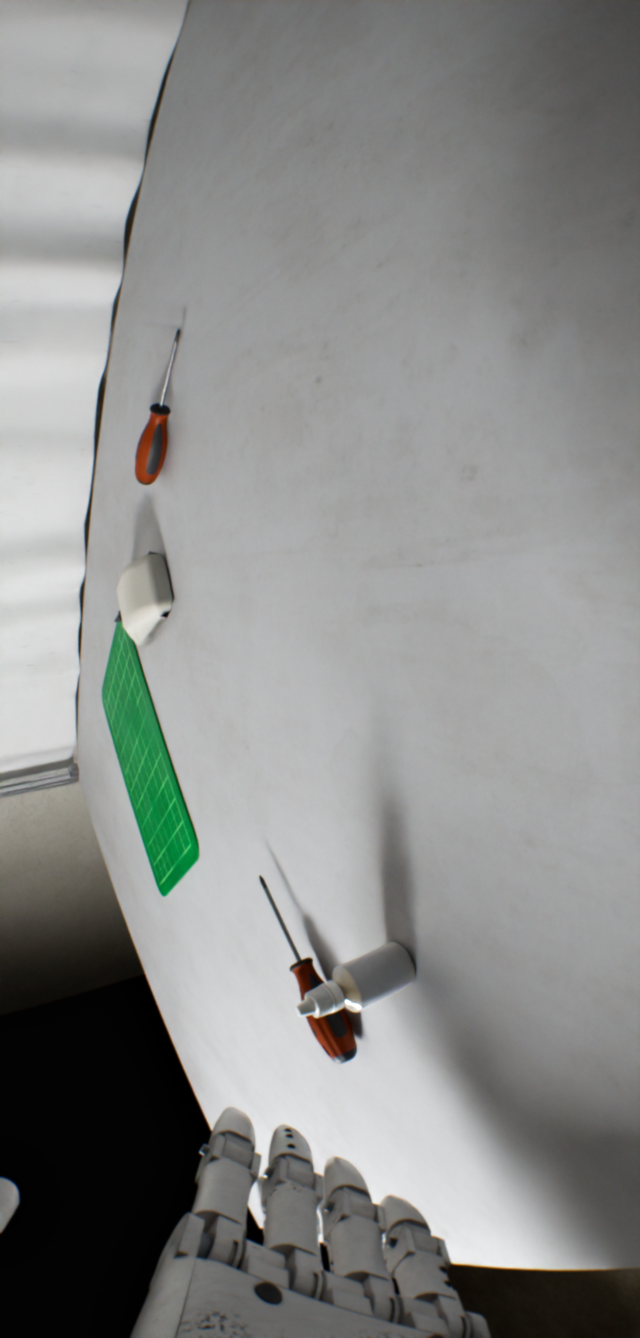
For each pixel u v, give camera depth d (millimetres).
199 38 373
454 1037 292
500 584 235
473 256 212
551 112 163
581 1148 219
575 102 153
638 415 172
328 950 397
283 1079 510
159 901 775
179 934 719
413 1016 322
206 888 595
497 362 215
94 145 471
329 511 326
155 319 512
